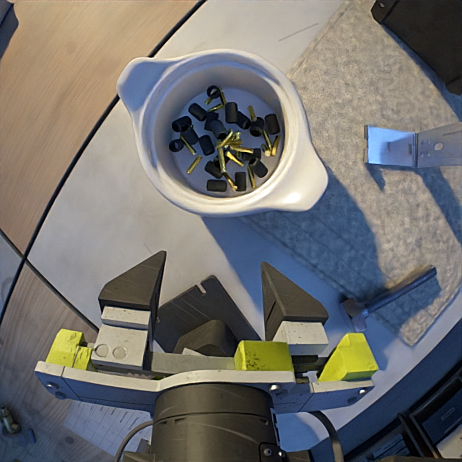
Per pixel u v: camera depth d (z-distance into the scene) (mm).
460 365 1137
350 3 257
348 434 1273
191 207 245
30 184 323
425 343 345
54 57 286
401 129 287
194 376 93
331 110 288
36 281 352
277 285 155
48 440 438
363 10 258
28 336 375
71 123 305
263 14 270
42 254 342
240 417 83
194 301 333
